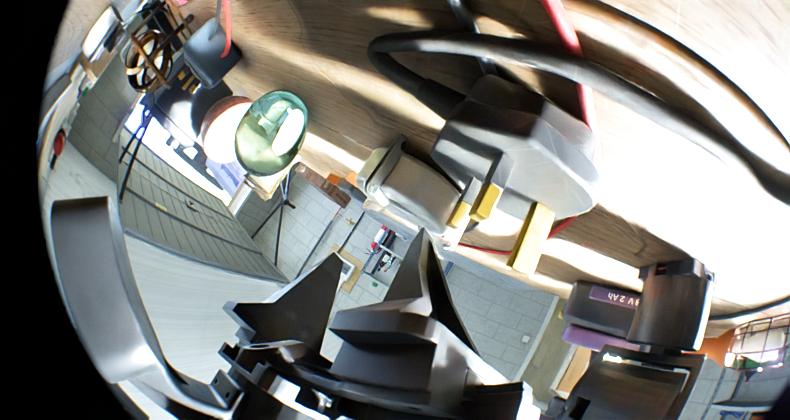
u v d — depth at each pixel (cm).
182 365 47.7
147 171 124.4
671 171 7.1
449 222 7.8
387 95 12.9
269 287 266.5
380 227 346.3
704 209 7.2
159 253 111.6
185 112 29.2
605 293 21.1
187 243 121.2
